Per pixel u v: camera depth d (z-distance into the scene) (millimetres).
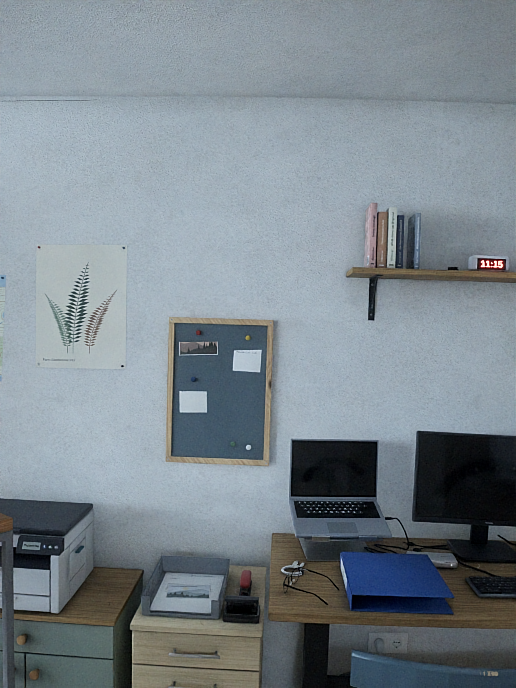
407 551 2029
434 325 2258
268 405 2275
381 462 2282
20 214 2306
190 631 1792
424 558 1910
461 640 2293
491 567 1968
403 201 2247
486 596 1732
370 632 2298
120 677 1996
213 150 2268
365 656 1178
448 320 2255
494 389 2257
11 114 2294
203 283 2287
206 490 2312
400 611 1639
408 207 2247
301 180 2259
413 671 1143
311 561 1992
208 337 2282
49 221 2302
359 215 2255
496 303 2246
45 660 1915
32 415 2330
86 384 2317
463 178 2235
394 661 1159
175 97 2267
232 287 2283
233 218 2274
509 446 2069
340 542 2165
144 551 2330
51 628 1911
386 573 1784
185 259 2286
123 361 2306
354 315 2268
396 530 2289
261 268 2276
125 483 2324
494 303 2246
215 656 1767
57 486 2335
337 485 2196
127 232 2291
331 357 2277
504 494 2063
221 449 2294
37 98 2288
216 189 2273
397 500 2285
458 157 2233
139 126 2276
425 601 1703
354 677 1185
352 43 1793
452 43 1762
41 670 1917
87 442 2324
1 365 2327
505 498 2063
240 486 2307
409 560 1890
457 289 2250
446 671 1129
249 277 2279
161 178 2280
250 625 1821
